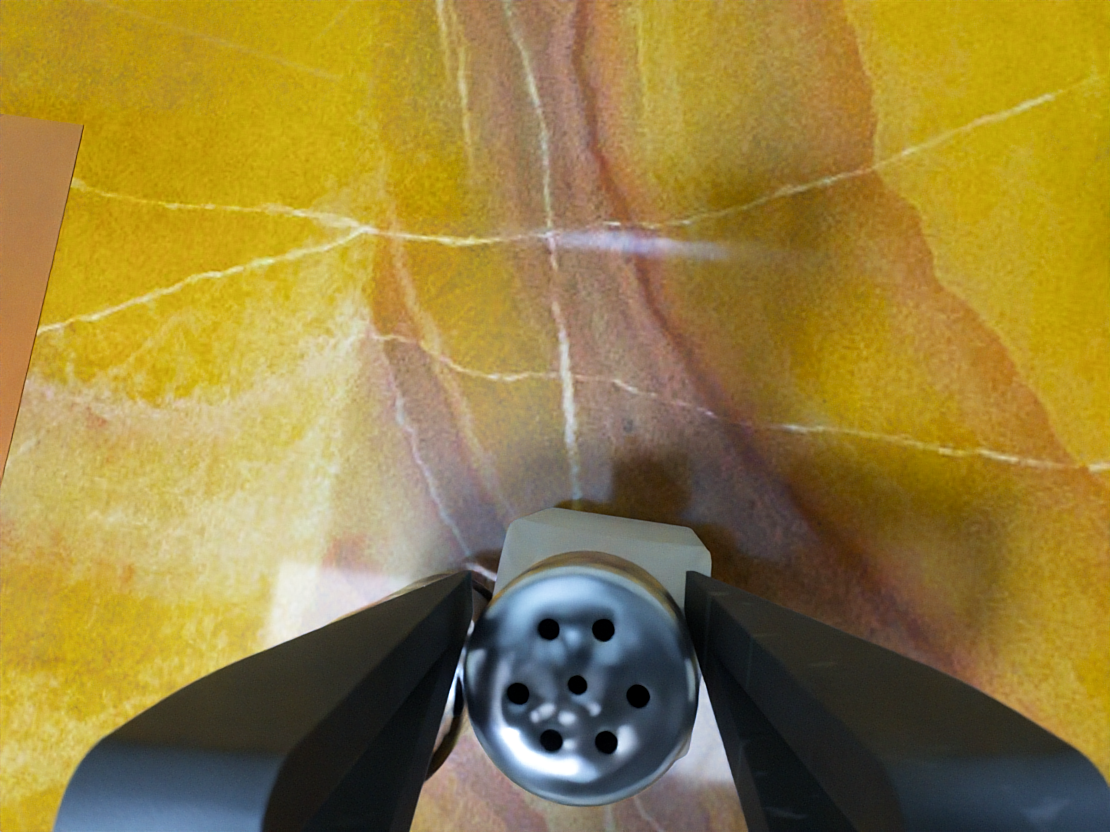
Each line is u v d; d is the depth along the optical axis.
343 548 0.224
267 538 0.228
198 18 0.247
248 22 0.244
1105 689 0.193
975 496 0.201
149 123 0.246
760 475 0.210
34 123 0.251
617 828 0.206
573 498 0.216
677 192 0.220
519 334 0.223
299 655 0.094
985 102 0.210
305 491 0.227
